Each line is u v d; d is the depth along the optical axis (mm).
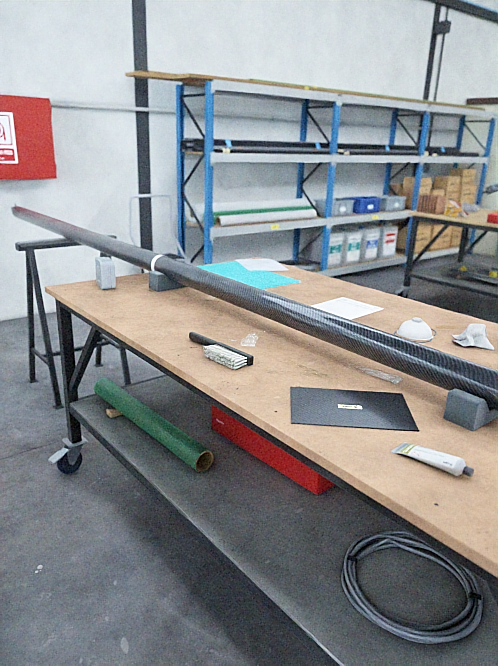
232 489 1913
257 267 2806
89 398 2533
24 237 4593
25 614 1841
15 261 4603
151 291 2319
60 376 3644
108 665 1674
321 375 1547
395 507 1016
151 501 2431
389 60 6781
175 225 5500
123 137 4890
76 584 1970
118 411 2406
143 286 2392
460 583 1537
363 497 1120
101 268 2273
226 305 2163
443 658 1311
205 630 1805
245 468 2038
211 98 4647
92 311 2032
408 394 1448
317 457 1161
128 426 2302
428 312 2166
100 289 2323
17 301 4710
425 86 7357
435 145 7897
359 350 1548
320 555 1623
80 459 2624
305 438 1216
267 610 1890
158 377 2809
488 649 1338
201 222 5394
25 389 3443
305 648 1753
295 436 1223
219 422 2249
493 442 1227
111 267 2292
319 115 6305
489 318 5207
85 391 3445
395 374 1571
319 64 6087
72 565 2056
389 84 6906
